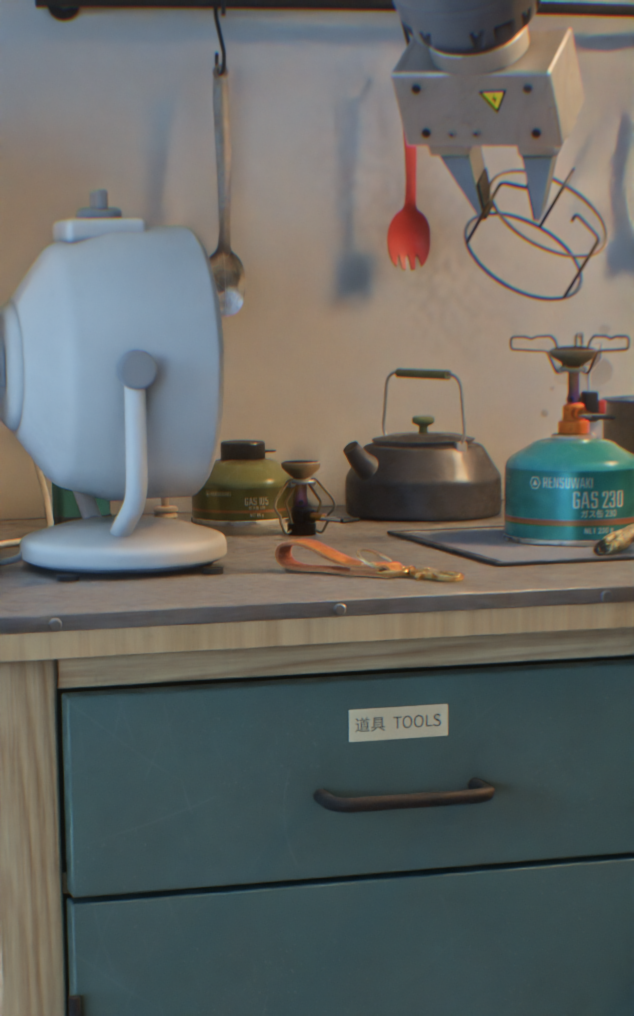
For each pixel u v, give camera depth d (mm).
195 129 2080
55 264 1677
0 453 2095
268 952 1627
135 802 1583
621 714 1657
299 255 2126
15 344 1682
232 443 2042
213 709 1583
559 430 1861
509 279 2179
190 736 1583
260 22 2074
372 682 1607
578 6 2103
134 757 1576
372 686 1607
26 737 1573
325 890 1629
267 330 2132
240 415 2142
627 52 2163
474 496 2041
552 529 1832
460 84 1614
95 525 1742
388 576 1680
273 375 2142
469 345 2182
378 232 2139
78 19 2035
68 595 1619
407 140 1666
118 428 1665
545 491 1829
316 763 1609
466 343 2181
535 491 1834
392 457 2044
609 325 2212
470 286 2171
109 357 1646
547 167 1661
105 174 2068
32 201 2058
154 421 1665
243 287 2090
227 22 2067
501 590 1611
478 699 1628
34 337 1671
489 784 1643
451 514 2035
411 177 2093
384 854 1634
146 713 1572
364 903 1638
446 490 2030
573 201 2179
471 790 1602
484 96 1614
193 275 1667
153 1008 1615
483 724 1633
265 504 2028
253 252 2115
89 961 1597
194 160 2085
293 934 1629
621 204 2191
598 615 1629
